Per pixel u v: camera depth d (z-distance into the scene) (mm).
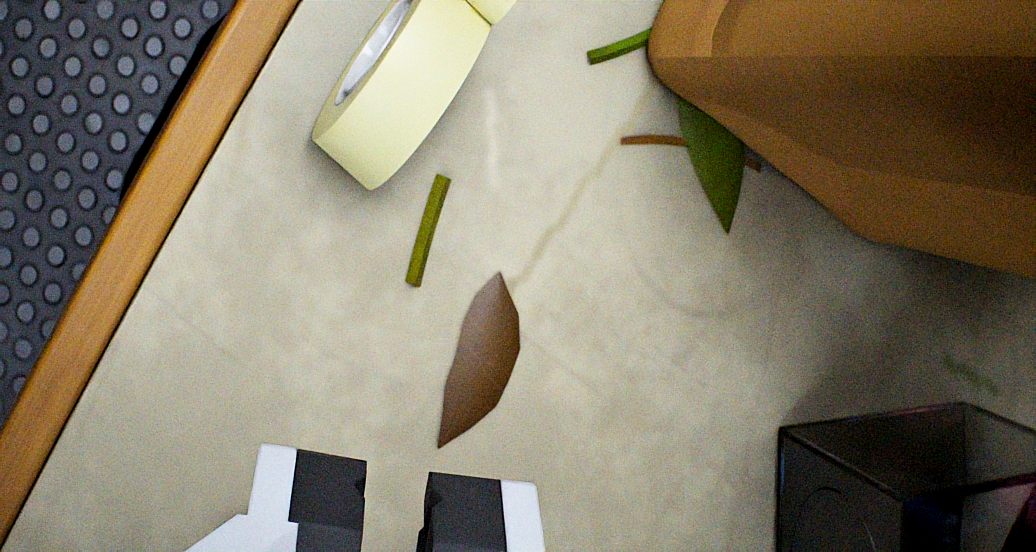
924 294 421
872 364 418
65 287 1199
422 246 366
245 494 363
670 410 398
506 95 370
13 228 1177
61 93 1175
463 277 374
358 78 340
